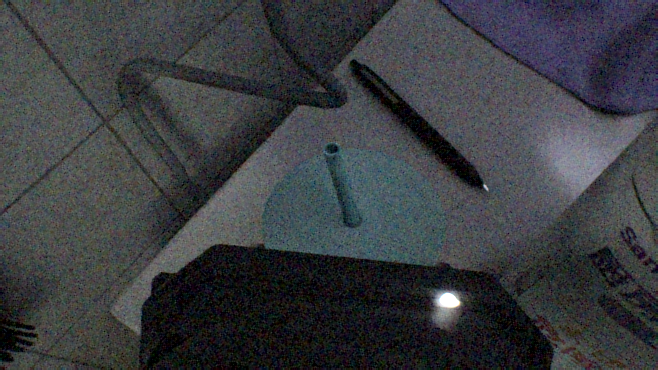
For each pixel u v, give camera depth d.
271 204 0.227
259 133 0.481
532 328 0.146
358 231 0.219
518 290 0.228
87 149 0.308
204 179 0.443
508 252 0.307
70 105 0.280
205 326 0.115
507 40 0.388
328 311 0.086
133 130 0.333
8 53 0.234
